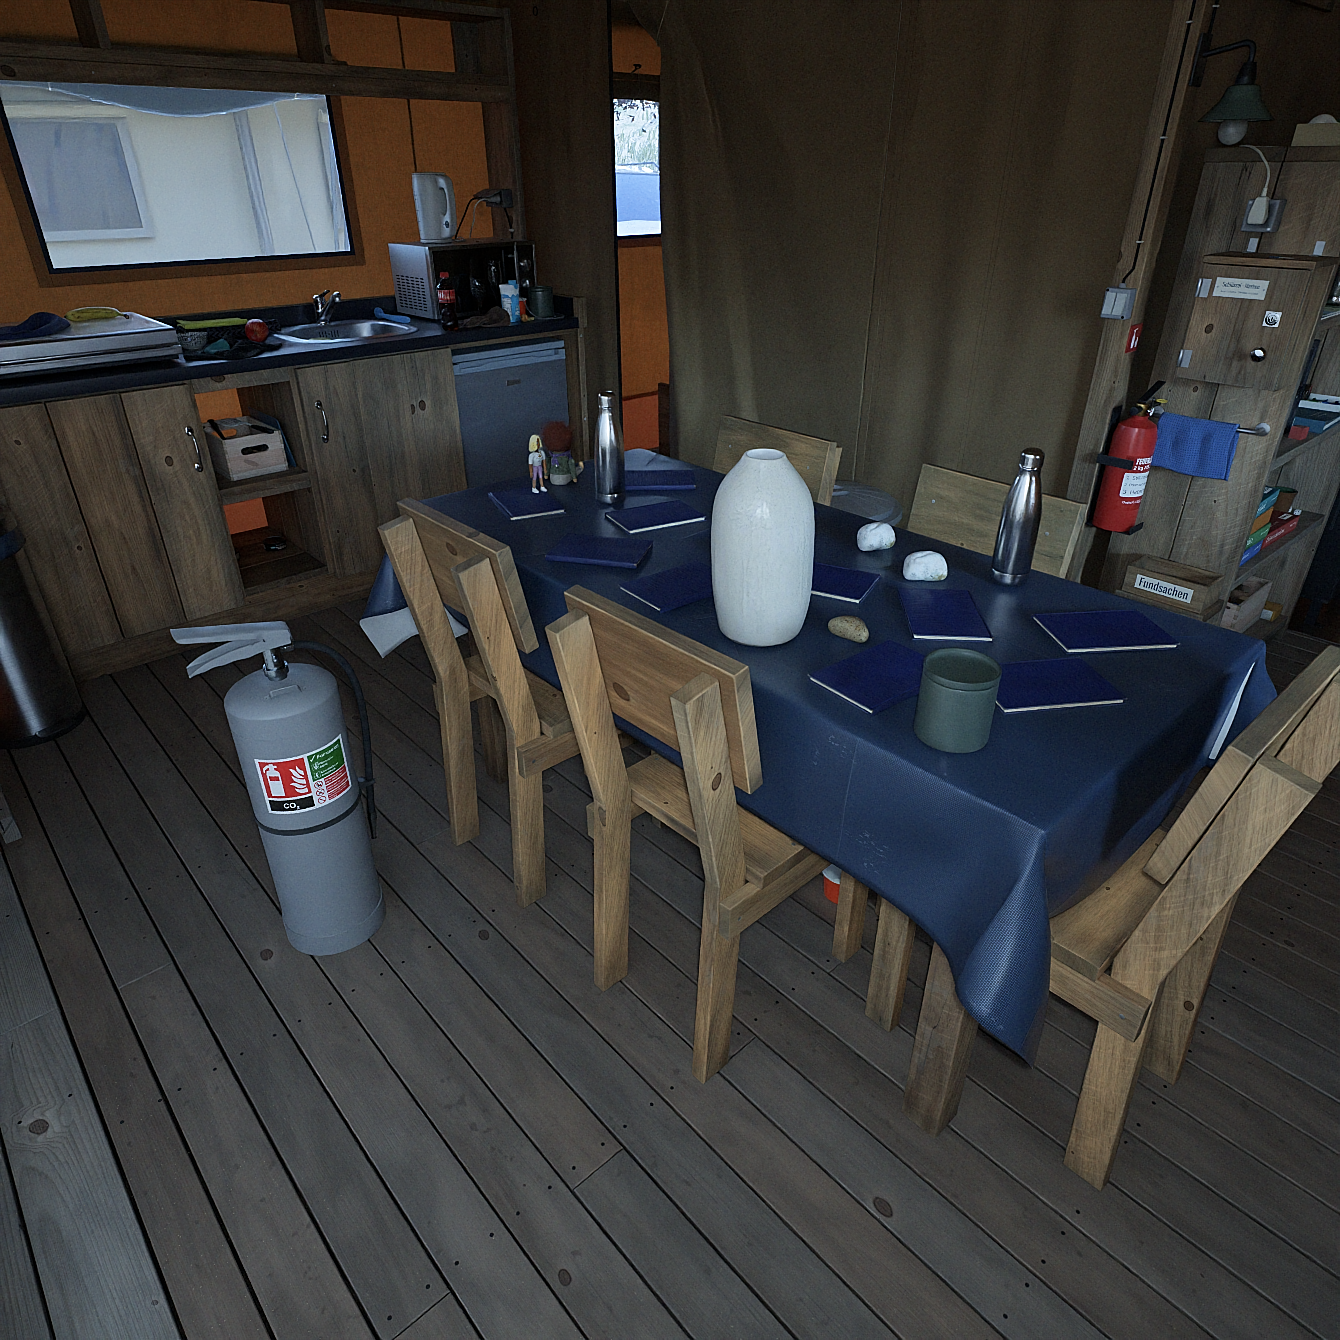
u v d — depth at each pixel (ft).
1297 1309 4.291
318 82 10.116
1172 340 7.683
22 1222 4.725
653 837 7.333
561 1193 4.788
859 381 9.756
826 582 5.498
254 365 9.515
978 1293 4.356
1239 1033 5.657
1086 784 3.734
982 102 7.848
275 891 6.801
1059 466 8.416
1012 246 8.107
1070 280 7.806
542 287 12.060
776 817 4.694
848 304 9.538
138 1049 5.581
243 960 6.294
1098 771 3.812
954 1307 4.303
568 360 12.397
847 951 6.133
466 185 12.652
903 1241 4.574
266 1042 5.622
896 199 8.746
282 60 10.362
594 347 12.957
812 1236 4.591
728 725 4.177
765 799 4.710
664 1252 4.525
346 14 10.910
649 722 4.762
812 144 9.197
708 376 11.268
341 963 6.180
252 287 11.287
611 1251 4.530
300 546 11.498
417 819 7.545
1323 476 9.530
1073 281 7.790
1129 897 4.598
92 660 9.575
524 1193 4.788
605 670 4.829
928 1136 5.063
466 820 7.203
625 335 15.442
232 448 9.976
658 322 15.803
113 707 9.136
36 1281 4.443
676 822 5.179
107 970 6.220
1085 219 7.557
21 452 8.414
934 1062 4.825
